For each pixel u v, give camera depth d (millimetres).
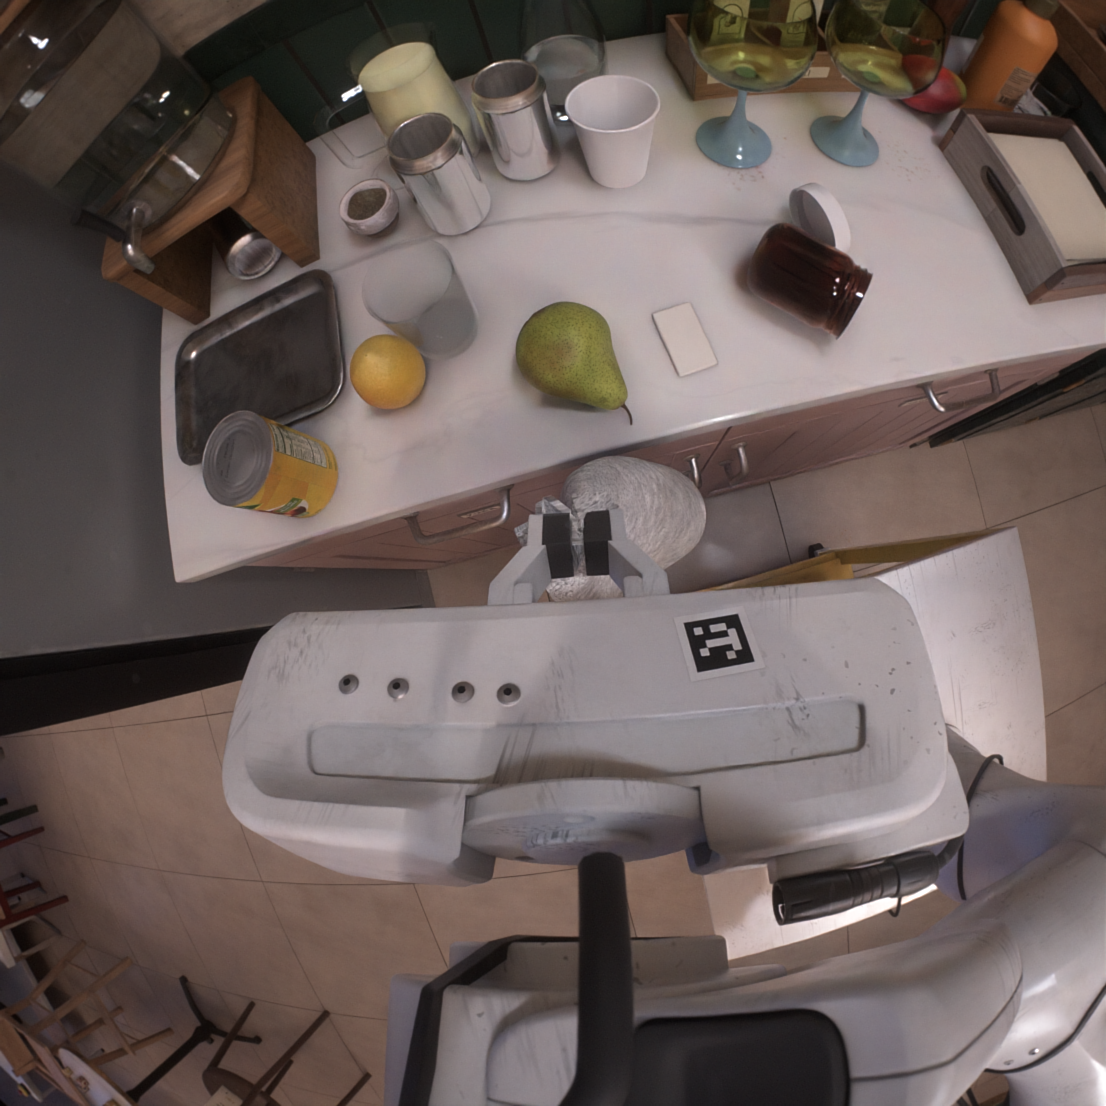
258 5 296
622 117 404
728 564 1285
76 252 399
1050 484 1157
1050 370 560
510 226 456
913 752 108
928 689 119
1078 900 148
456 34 418
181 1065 1476
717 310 426
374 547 778
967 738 480
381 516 462
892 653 127
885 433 883
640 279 436
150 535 502
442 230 448
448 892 1336
